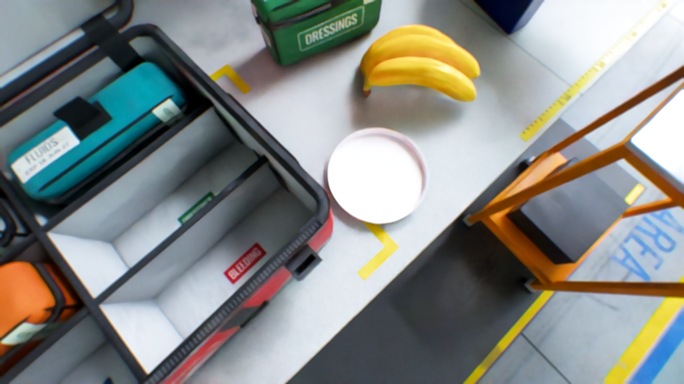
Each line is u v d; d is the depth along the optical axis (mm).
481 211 1123
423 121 479
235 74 502
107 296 299
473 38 526
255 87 496
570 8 547
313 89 495
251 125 304
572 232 1007
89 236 369
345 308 399
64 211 321
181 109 357
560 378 1171
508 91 496
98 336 346
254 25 532
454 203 440
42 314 281
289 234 412
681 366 1184
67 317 310
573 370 1179
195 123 365
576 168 667
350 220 433
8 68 318
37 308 278
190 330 377
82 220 343
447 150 465
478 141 469
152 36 343
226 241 409
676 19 1681
